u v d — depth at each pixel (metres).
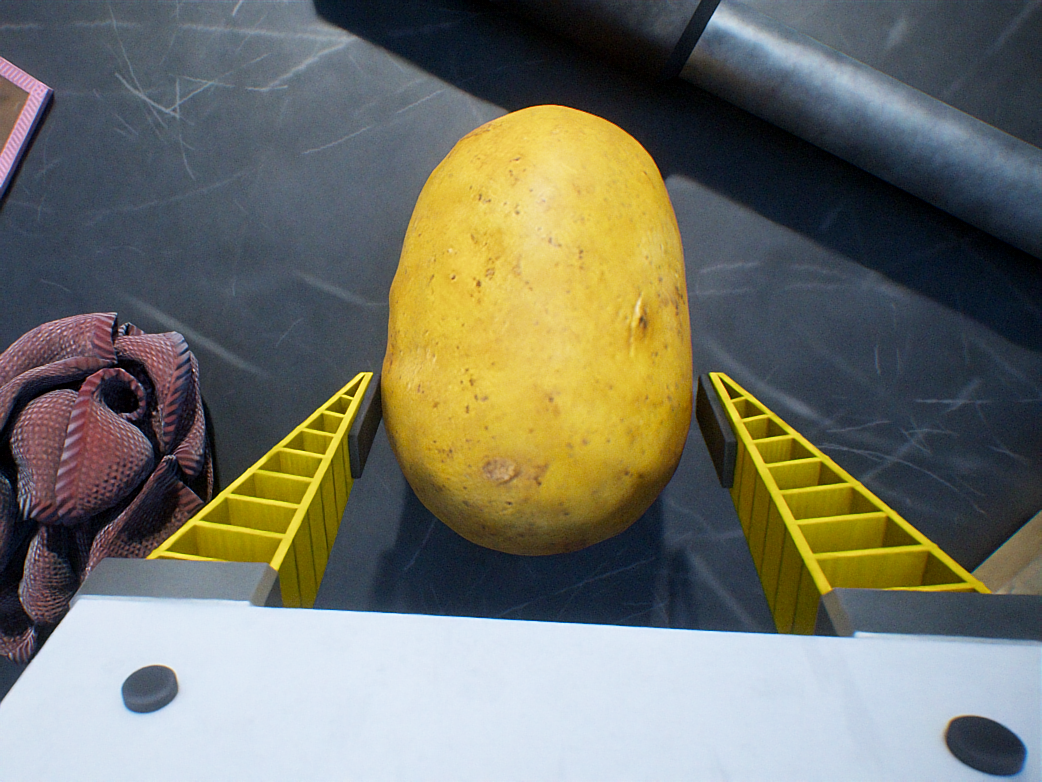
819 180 0.227
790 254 0.230
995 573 0.220
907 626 0.108
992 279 0.221
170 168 0.263
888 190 0.224
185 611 0.111
